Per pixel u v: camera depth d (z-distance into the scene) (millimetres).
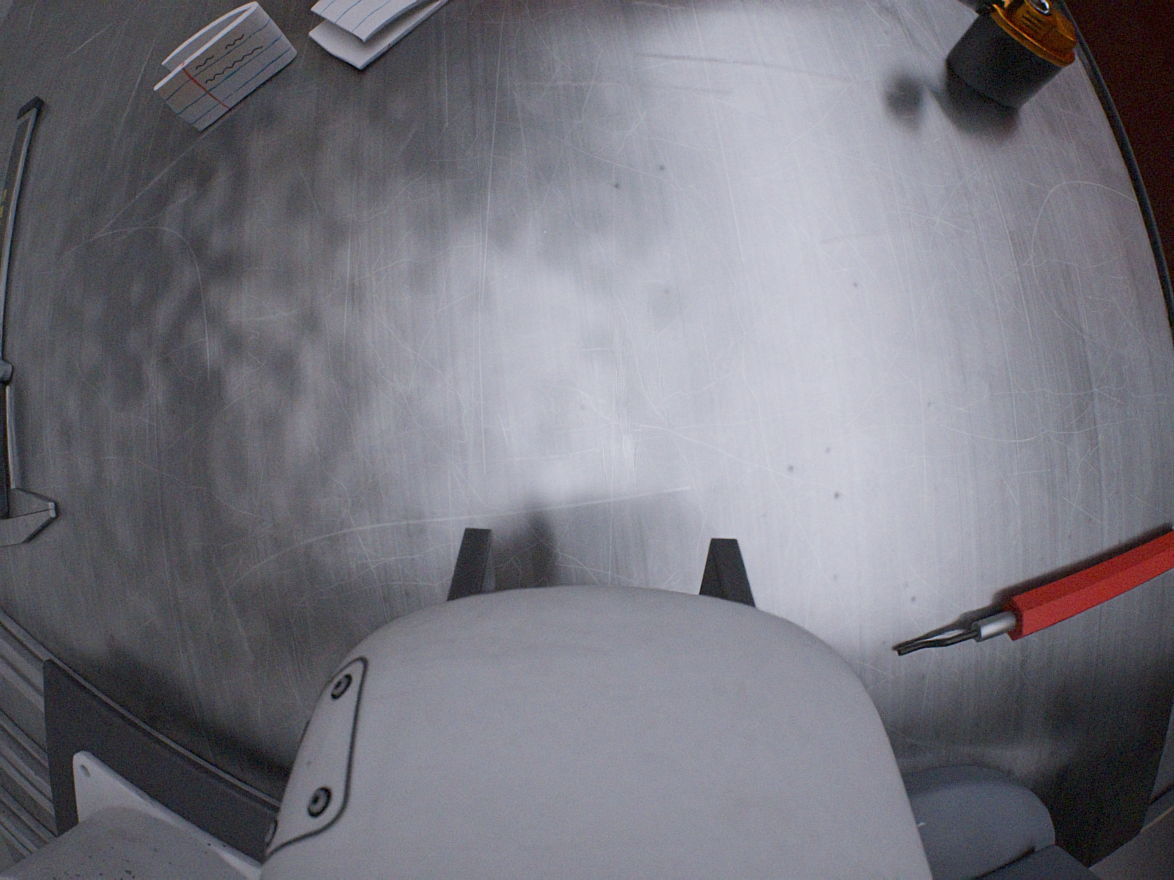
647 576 187
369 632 188
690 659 57
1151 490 183
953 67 191
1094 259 188
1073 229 189
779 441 188
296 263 195
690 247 192
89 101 205
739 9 197
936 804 162
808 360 189
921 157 192
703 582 101
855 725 56
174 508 192
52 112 206
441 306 193
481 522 189
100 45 207
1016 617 172
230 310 195
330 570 190
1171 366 185
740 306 191
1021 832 154
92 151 202
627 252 192
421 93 198
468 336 192
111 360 196
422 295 193
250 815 160
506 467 190
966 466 186
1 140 207
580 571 188
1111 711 178
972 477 186
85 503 194
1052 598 169
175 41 204
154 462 193
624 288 192
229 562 191
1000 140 192
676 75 196
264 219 197
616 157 194
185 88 173
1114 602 181
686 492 188
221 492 192
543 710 51
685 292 191
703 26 197
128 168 201
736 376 190
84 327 197
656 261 192
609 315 192
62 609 192
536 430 190
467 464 190
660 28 197
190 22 205
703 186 193
